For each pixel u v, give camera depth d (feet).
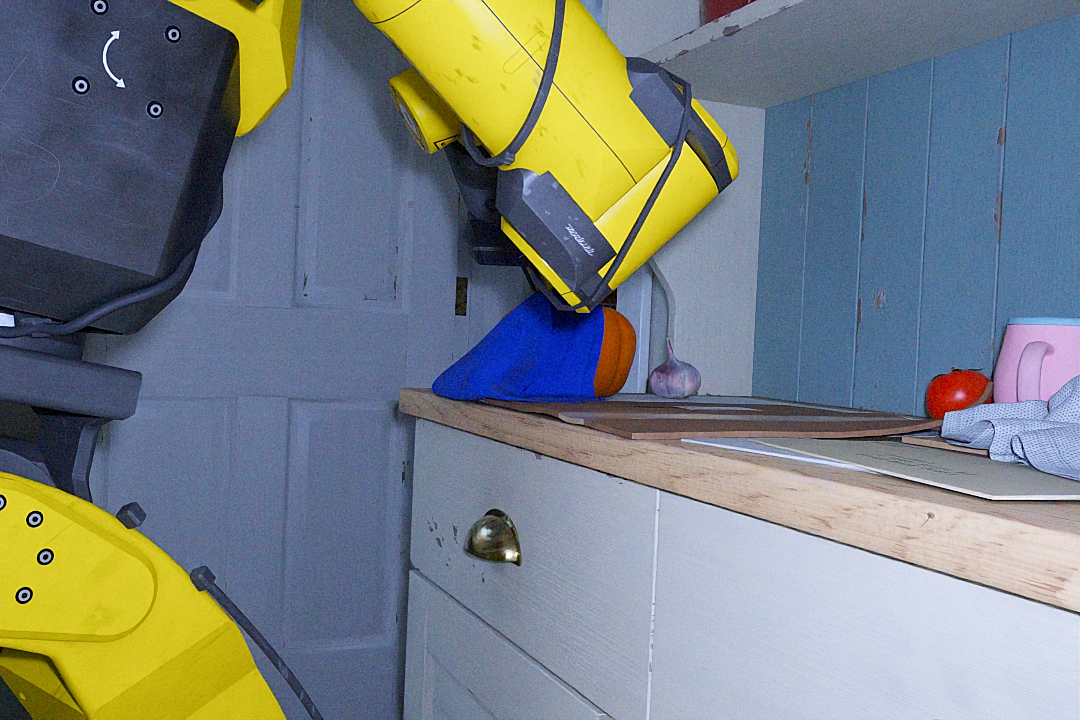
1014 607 1.399
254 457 7.471
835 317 3.939
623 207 1.965
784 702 1.842
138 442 7.159
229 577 7.445
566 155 1.795
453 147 2.866
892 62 3.599
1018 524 1.339
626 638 2.373
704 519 2.095
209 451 7.359
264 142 7.415
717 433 2.322
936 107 3.504
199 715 2.238
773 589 1.881
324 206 7.632
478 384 3.134
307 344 7.598
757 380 4.380
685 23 4.234
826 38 3.356
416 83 2.639
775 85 3.985
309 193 7.598
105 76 1.804
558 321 3.452
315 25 7.570
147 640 2.051
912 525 1.501
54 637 1.898
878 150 3.754
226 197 7.348
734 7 3.702
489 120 1.788
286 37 2.044
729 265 4.359
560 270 1.931
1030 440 1.889
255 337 7.441
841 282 3.914
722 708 2.016
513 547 2.963
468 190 2.934
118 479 7.130
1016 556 1.334
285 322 7.526
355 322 7.741
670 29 4.209
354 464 7.801
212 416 7.363
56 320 1.991
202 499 7.351
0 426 7.439
